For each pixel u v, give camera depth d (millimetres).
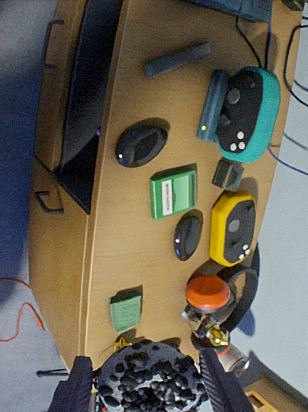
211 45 513
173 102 514
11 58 830
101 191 500
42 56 689
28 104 908
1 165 924
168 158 544
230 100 517
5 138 904
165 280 633
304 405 639
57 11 742
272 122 480
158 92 494
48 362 1250
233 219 618
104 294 567
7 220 987
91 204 522
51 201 708
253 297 759
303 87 659
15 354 1151
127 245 559
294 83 677
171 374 216
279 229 732
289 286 707
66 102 682
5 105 871
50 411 155
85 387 197
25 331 1146
